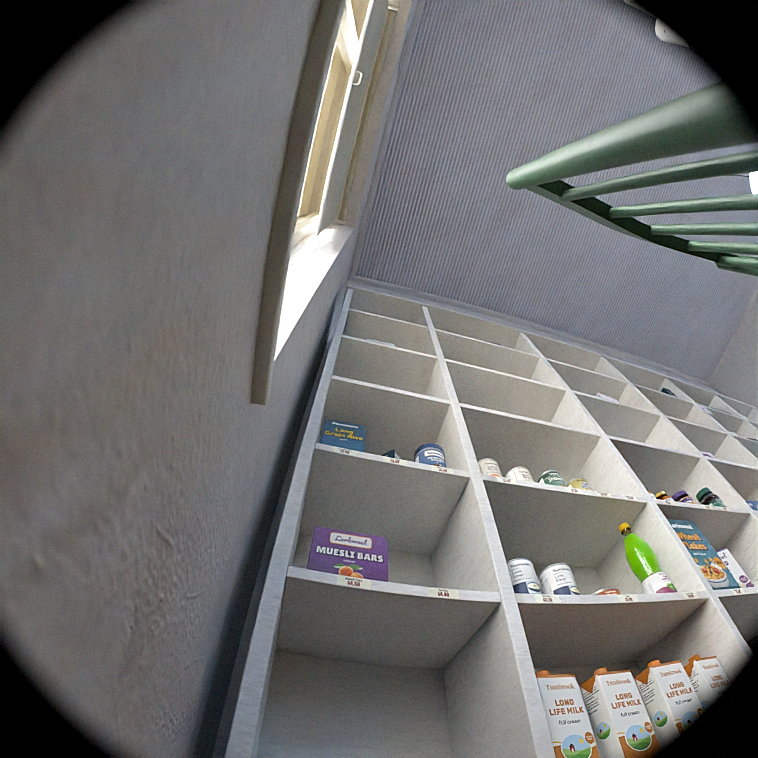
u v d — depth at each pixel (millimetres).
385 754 575
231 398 376
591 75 2589
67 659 126
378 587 602
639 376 2299
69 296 111
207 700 441
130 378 169
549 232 3295
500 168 3042
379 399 1211
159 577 241
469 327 2160
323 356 2020
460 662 694
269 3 180
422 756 581
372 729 615
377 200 3200
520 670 503
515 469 1068
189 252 203
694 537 928
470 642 682
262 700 434
